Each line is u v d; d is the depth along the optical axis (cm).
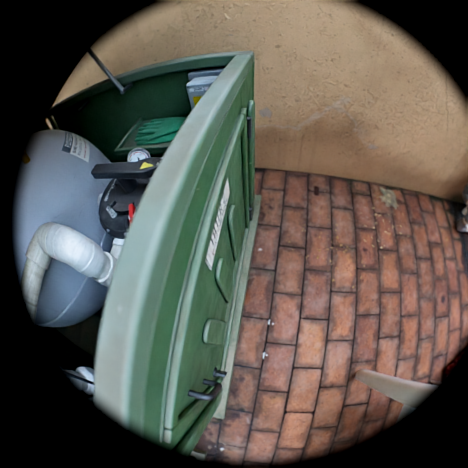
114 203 39.0
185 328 23.5
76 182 39.5
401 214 102.1
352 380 65.0
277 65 66.5
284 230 100.4
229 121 36.8
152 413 14.7
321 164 109.7
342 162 105.3
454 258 86.2
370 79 62.3
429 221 98.9
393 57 49.8
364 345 72.3
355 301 82.4
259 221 103.2
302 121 88.6
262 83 74.8
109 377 12.0
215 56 45.5
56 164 34.5
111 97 58.8
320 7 41.0
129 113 66.1
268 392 65.7
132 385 12.7
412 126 74.0
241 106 44.5
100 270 29.8
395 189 110.4
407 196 107.9
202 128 26.7
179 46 60.0
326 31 49.5
